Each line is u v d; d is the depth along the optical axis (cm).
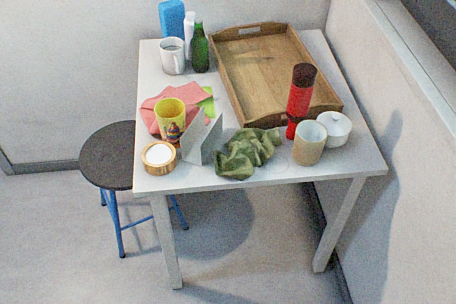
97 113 172.0
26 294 156.0
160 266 164.1
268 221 178.7
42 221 177.5
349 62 132.7
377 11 107.7
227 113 118.9
